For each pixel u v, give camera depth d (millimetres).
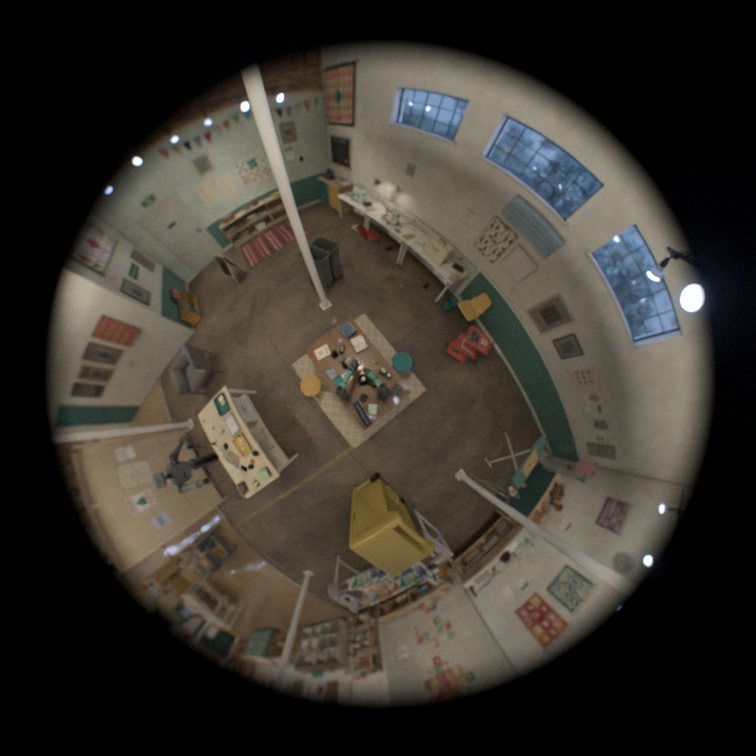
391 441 2574
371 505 1695
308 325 2717
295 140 1339
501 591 1084
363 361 1958
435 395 2784
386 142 1281
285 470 2272
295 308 2739
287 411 2448
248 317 2598
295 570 1824
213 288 2579
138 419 1697
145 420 1766
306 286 2836
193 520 1057
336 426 2507
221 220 1916
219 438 1518
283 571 1768
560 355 1791
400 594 1918
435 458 2605
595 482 1374
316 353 1900
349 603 1142
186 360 1778
